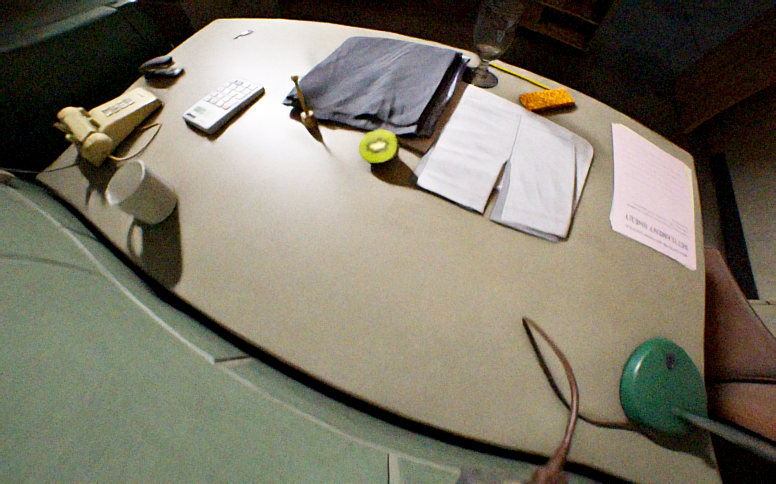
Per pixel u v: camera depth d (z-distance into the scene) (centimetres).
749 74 117.9
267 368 32.9
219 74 53.5
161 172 43.0
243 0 145.2
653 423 24.9
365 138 40.7
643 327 32.4
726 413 39.8
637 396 26.4
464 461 24.8
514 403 29.6
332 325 33.7
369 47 52.2
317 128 45.9
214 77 53.2
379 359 32.1
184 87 52.5
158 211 36.7
